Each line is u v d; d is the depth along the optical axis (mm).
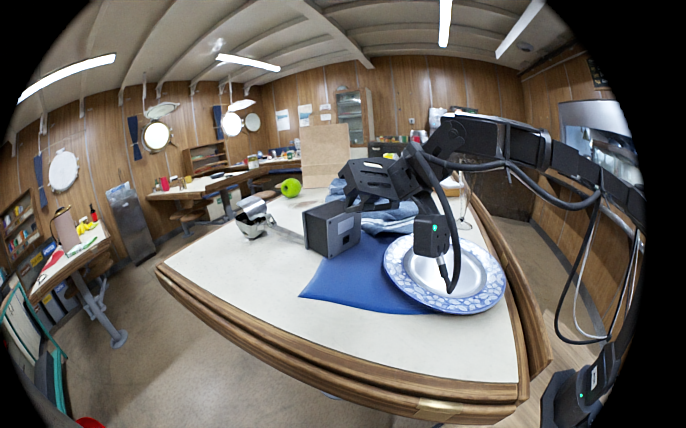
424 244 201
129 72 985
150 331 1060
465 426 178
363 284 307
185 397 683
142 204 2127
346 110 3075
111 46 466
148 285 1568
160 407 587
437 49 1547
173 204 2585
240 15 909
